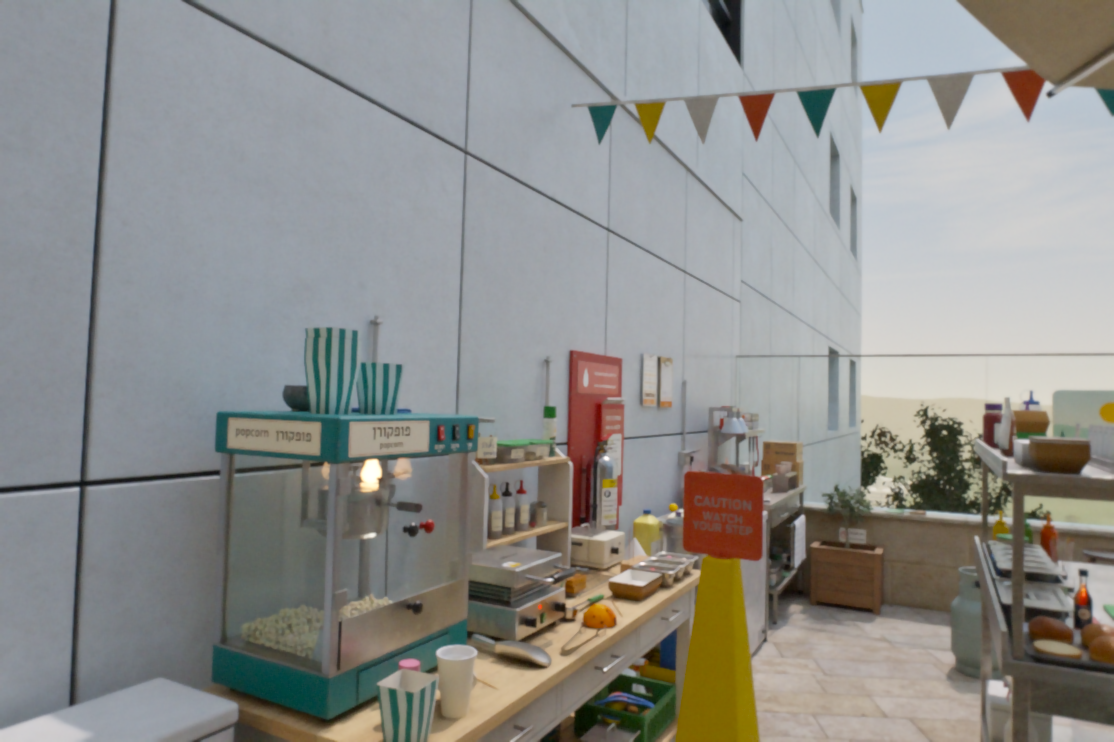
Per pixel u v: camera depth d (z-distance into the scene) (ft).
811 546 17.869
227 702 4.765
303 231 6.665
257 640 5.489
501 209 9.678
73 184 4.873
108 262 5.087
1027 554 8.359
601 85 12.504
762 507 6.974
